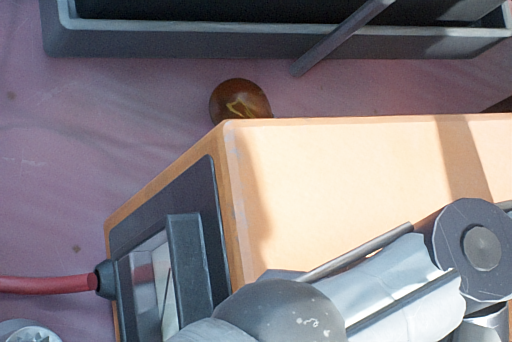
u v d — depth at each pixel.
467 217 0.155
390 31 0.401
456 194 0.275
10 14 0.371
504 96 0.454
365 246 0.155
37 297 0.348
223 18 0.383
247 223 0.248
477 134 0.284
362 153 0.267
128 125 0.378
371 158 0.268
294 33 0.384
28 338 0.307
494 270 0.153
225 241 0.252
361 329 0.141
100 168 0.369
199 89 0.394
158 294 0.296
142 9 0.363
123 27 0.355
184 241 0.261
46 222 0.356
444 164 0.276
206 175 0.259
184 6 0.366
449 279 0.149
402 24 0.419
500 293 0.152
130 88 0.382
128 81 0.383
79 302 0.353
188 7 0.367
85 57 0.376
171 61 0.392
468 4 0.407
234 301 0.141
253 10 0.379
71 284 0.329
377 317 0.142
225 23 0.372
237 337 0.133
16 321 0.322
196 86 0.394
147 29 0.359
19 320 0.322
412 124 0.276
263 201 0.251
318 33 0.388
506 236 0.156
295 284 0.143
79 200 0.363
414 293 0.146
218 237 0.254
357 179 0.264
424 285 0.148
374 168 0.267
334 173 0.262
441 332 0.151
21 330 0.300
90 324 0.352
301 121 0.263
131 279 0.294
